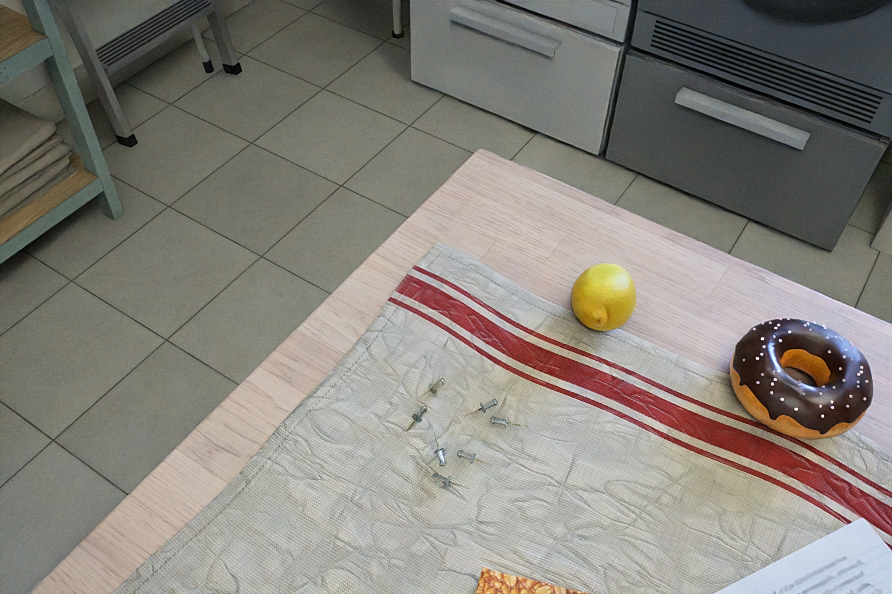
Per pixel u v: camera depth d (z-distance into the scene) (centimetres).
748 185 199.5
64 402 168.0
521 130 228.8
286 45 253.9
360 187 212.2
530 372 66.2
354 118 230.8
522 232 76.7
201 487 59.1
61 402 168.0
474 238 76.0
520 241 75.9
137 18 235.9
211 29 234.7
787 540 57.3
